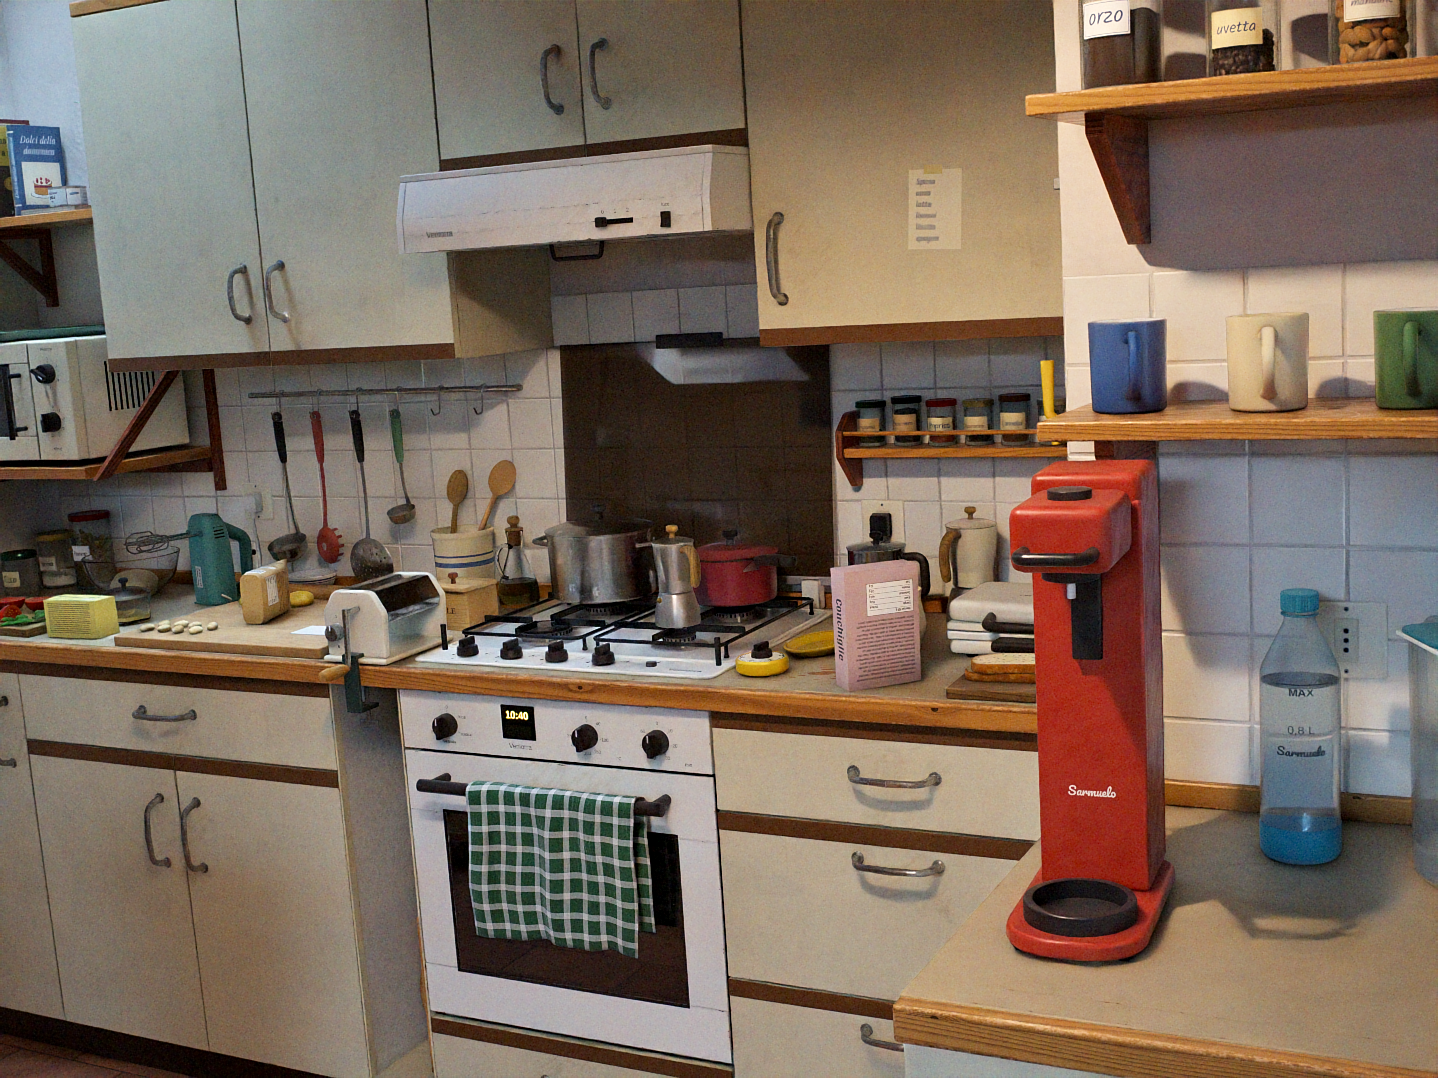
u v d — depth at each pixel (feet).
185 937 10.625
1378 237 5.689
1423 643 5.213
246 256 10.522
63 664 10.697
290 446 12.001
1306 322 5.436
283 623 10.547
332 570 11.885
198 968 10.623
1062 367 9.405
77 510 13.077
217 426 12.244
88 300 12.675
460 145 9.676
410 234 9.374
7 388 11.319
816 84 8.648
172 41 10.502
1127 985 4.803
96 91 10.855
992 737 7.932
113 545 12.964
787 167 8.797
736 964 8.796
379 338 10.165
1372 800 5.964
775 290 8.815
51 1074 11.269
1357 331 5.752
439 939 9.679
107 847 10.810
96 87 10.849
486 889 9.152
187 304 10.807
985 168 8.327
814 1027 8.647
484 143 9.601
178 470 12.453
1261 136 5.803
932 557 9.953
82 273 12.657
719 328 10.320
